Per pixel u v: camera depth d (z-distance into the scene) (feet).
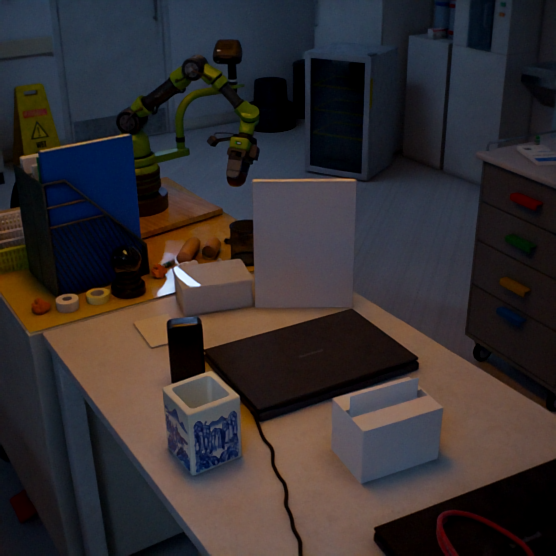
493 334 10.347
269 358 5.389
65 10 19.033
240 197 17.058
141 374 5.397
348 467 4.476
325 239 5.979
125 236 6.524
